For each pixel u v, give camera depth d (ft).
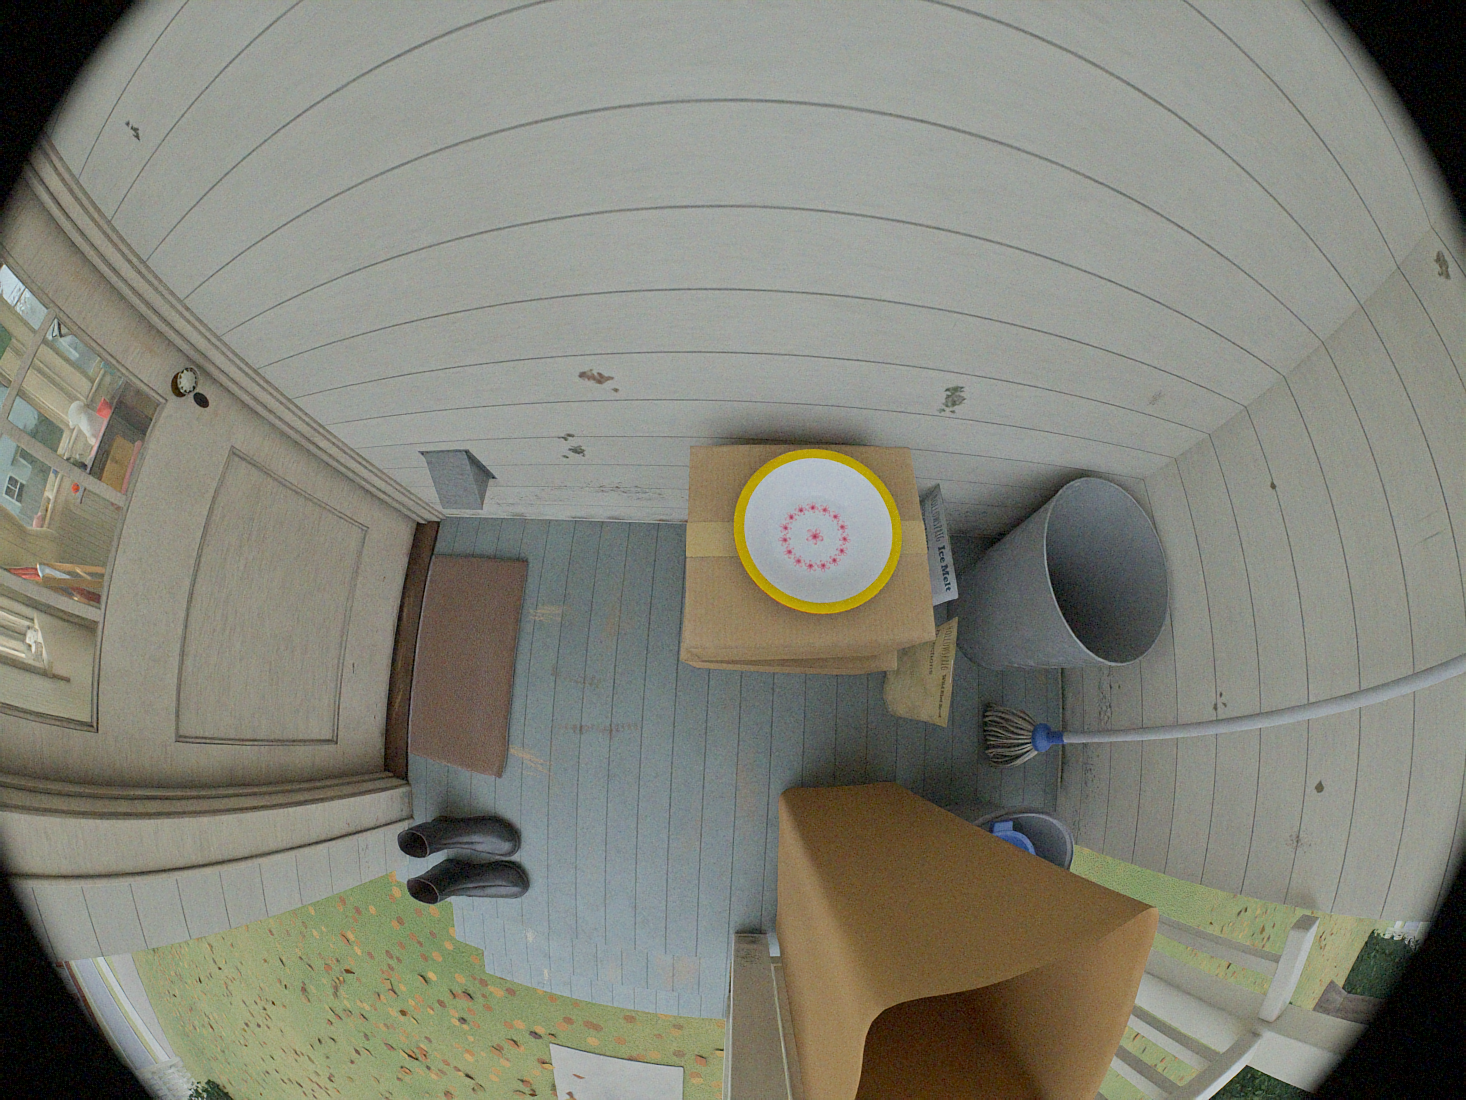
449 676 3.611
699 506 2.044
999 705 3.368
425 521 4.107
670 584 3.922
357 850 2.391
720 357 1.971
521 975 3.563
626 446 2.790
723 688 3.634
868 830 2.215
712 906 3.018
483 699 3.536
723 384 2.164
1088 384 1.778
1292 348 0.945
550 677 3.666
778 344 1.867
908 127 0.876
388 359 1.847
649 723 3.545
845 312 1.648
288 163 0.687
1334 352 0.702
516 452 2.877
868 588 1.754
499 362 1.974
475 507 3.134
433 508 3.928
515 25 0.568
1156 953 1.272
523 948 3.259
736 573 1.943
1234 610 1.622
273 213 0.841
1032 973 1.109
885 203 1.148
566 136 0.944
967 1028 1.326
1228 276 0.869
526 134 0.913
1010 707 3.488
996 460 2.635
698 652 2.072
